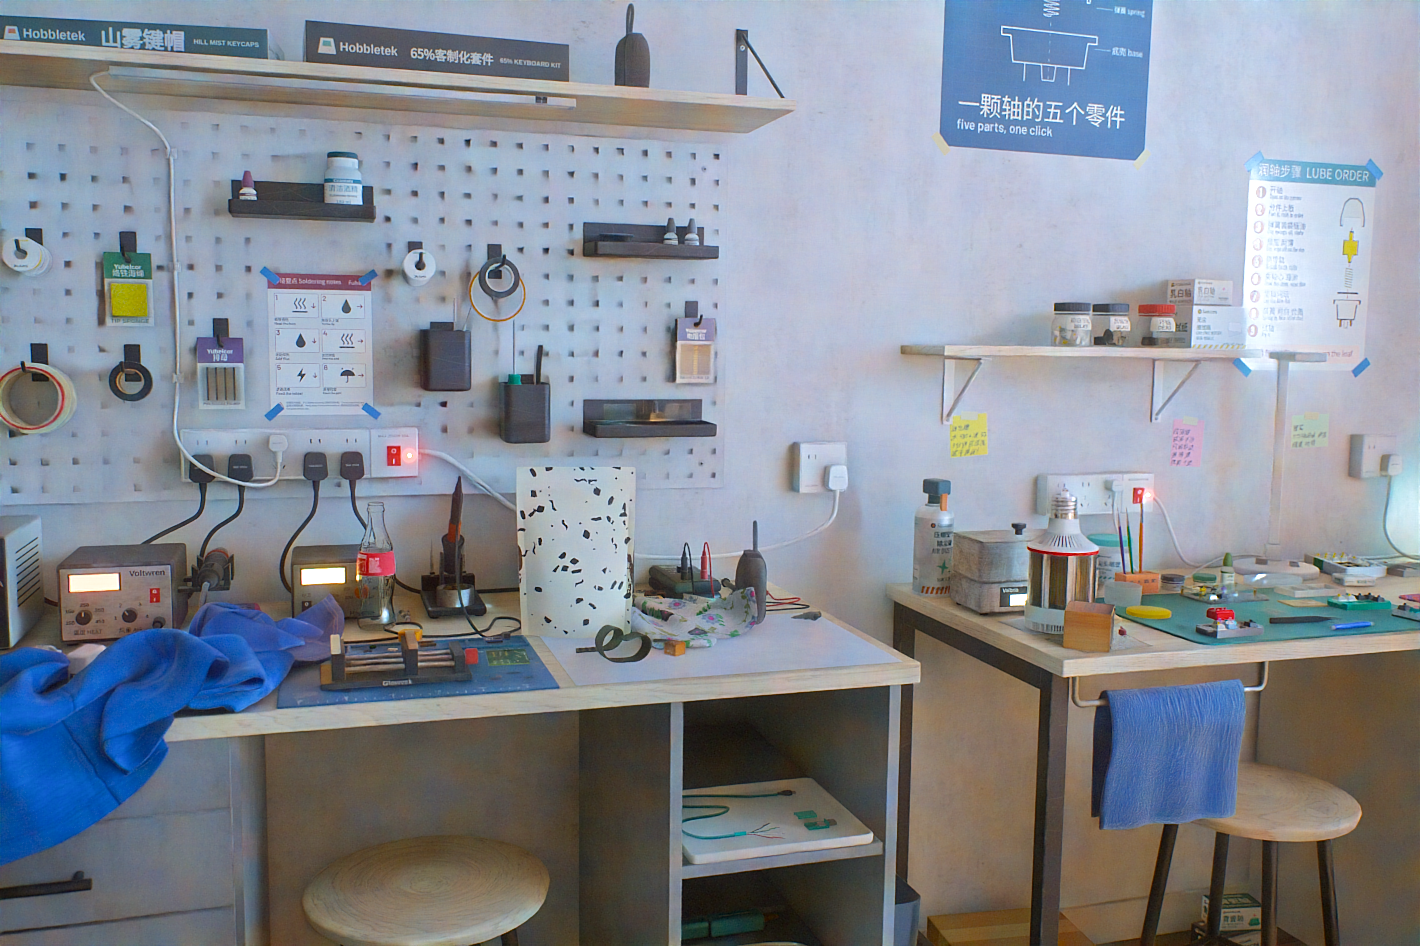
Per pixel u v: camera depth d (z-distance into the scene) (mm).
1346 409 2458
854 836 1587
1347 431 2464
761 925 1827
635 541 2046
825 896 1795
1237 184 2325
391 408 1886
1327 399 2441
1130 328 2288
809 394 2111
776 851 1556
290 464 1818
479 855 1700
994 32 2141
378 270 1859
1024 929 2182
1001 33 2146
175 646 1319
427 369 1825
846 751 1711
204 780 1319
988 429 2221
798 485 2093
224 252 1792
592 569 1654
